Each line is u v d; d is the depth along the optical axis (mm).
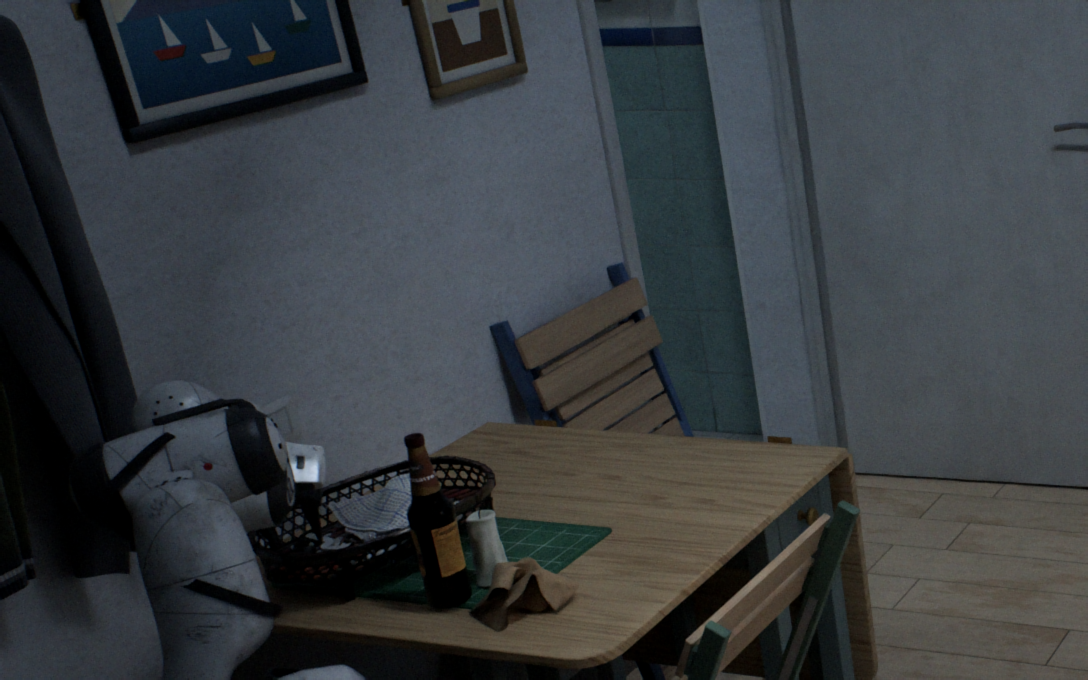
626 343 3633
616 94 4965
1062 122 4238
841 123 4454
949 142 4366
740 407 5227
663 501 2904
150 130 2607
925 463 4767
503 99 3361
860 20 4325
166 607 1889
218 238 2752
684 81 4861
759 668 3344
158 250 2653
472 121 3281
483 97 3307
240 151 2783
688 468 3036
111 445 1966
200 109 2700
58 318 2370
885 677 3754
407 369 3157
